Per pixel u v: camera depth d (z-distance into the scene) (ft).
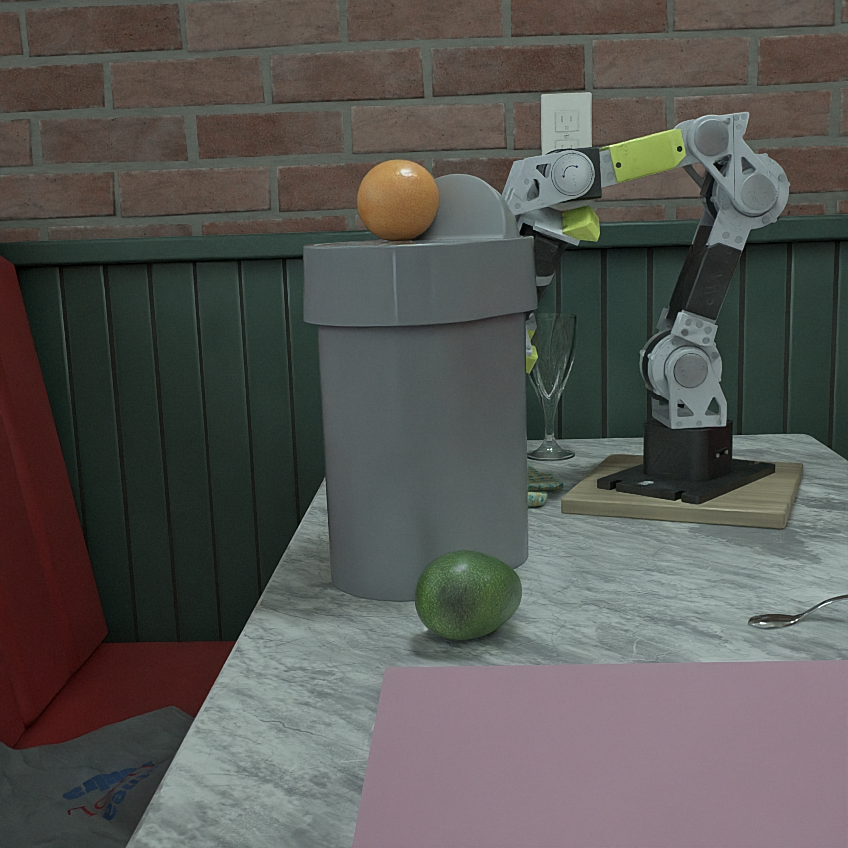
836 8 5.078
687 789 2.106
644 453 4.165
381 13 5.152
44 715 4.748
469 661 2.739
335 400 3.144
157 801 2.133
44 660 4.779
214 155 5.303
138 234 5.384
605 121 5.201
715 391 4.014
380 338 3.029
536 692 2.547
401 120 5.233
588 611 3.047
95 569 5.662
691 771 2.172
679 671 2.634
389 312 2.975
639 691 2.534
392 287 2.966
